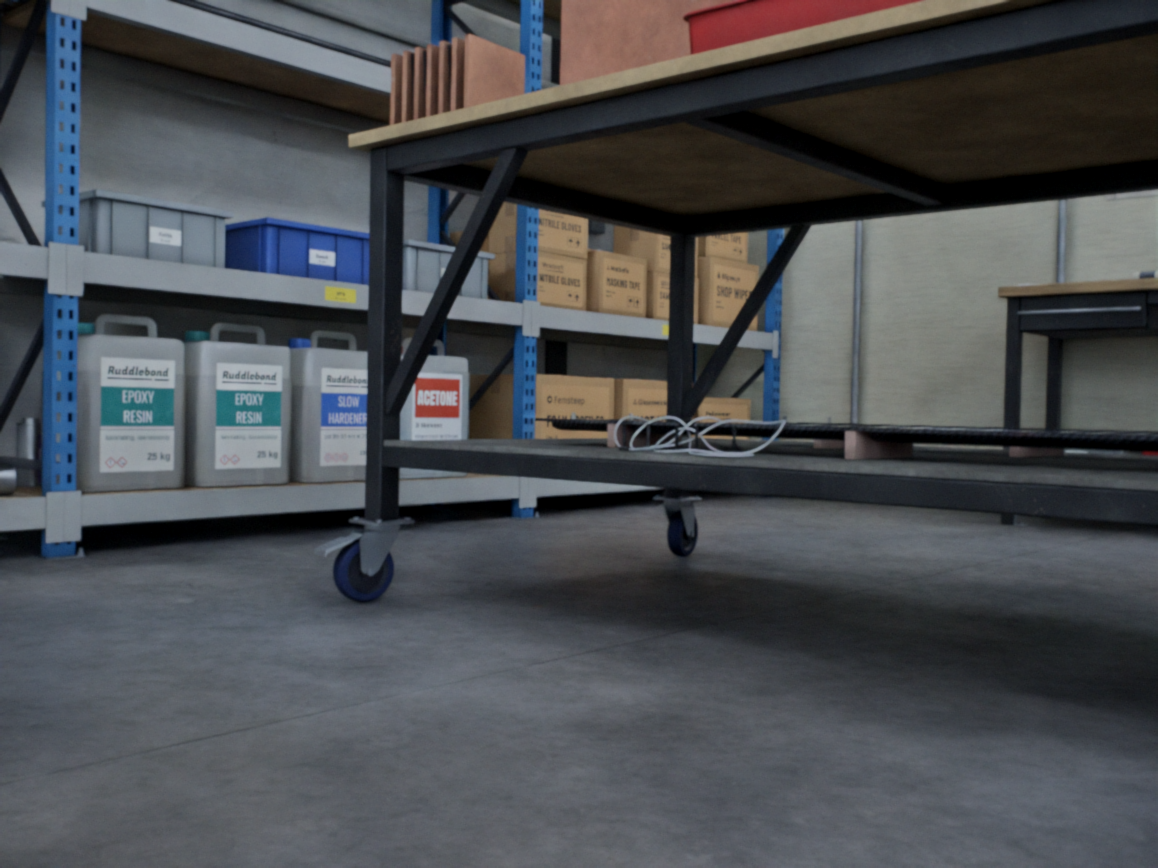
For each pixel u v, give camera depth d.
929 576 2.755
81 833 1.017
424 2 4.372
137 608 2.120
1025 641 1.978
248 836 1.018
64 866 0.945
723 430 1.940
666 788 1.170
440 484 3.681
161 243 3.025
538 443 2.212
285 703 1.471
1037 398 4.598
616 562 2.892
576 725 1.396
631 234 4.657
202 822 1.050
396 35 4.223
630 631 1.995
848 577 2.710
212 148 3.719
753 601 2.338
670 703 1.510
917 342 4.936
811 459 1.708
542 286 4.082
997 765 1.270
